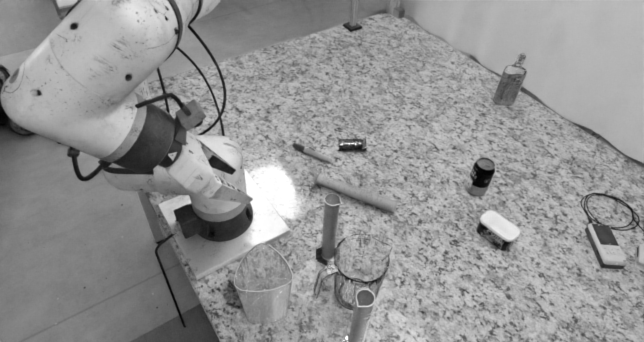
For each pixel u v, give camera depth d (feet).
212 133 4.629
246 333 3.156
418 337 3.178
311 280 3.468
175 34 1.766
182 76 5.325
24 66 1.683
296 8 12.318
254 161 4.362
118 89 1.705
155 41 1.604
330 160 4.346
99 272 6.406
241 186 3.415
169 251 6.692
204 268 3.445
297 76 5.405
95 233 6.874
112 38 1.546
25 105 1.684
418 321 3.262
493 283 3.504
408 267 3.580
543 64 5.064
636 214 4.022
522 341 3.183
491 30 5.433
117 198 7.375
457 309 3.339
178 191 3.252
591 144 4.707
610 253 3.623
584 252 3.739
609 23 4.263
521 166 4.438
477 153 4.550
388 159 4.445
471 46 5.827
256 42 10.987
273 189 4.115
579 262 3.668
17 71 1.707
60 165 7.856
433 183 4.236
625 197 4.192
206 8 2.404
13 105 1.696
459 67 5.665
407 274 3.534
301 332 3.175
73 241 6.759
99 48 1.564
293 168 4.313
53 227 6.927
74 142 1.836
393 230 3.833
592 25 4.410
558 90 4.965
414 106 5.065
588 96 4.710
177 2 1.827
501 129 4.831
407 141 4.643
